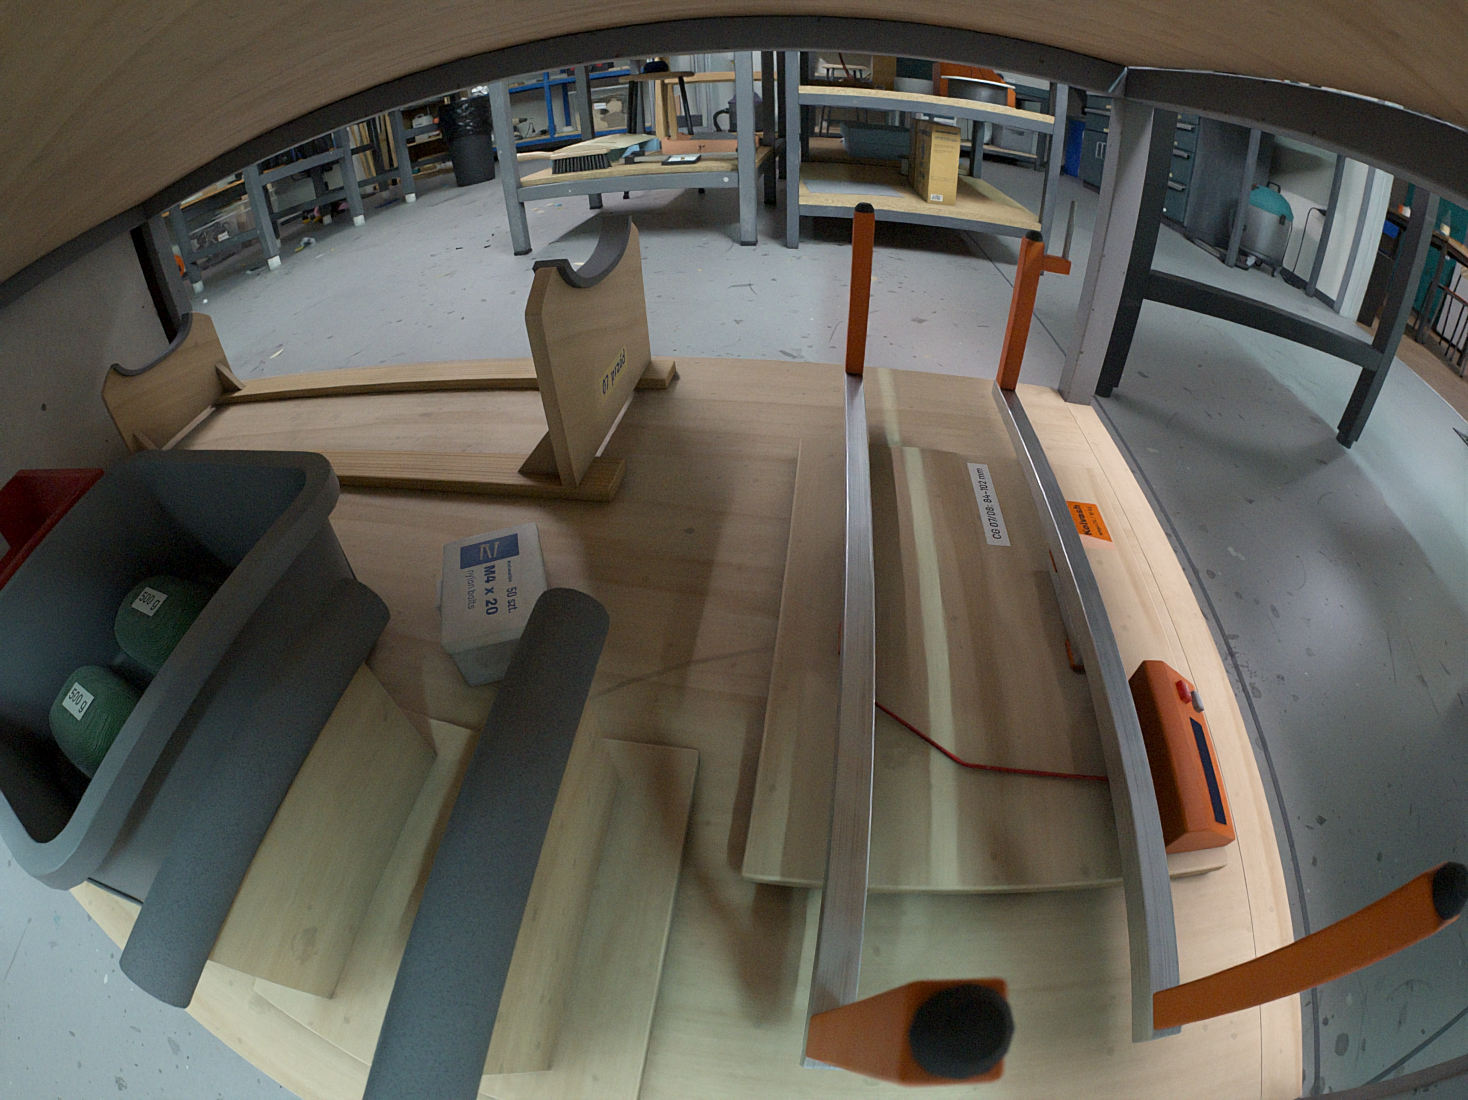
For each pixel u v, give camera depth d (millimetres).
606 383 455
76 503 274
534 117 4554
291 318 1409
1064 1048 151
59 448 450
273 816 153
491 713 169
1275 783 330
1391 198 2506
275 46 151
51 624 243
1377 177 1076
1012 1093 141
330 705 184
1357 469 668
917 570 340
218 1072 191
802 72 1667
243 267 2614
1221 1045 125
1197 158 1903
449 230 2028
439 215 2415
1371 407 647
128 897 140
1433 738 290
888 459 424
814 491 399
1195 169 1946
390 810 226
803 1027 178
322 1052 151
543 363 354
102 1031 169
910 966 193
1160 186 570
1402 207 1645
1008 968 185
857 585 295
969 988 56
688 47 368
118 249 476
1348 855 255
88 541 281
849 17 332
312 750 181
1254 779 222
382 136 4494
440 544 399
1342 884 239
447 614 296
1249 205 1739
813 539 364
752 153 1256
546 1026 158
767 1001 187
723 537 392
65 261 377
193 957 101
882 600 324
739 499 421
